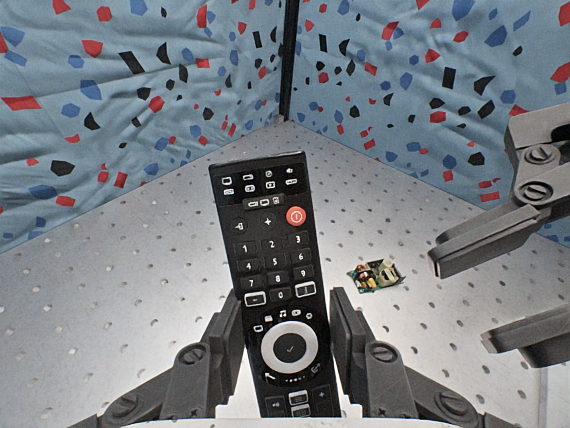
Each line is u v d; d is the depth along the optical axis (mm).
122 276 458
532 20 443
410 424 54
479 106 556
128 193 608
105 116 487
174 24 497
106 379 351
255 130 865
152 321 411
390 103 674
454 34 518
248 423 55
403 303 464
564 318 74
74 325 395
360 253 536
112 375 354
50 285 437
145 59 489
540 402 368
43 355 364
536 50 459
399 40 585
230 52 629
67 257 477
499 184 613
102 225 535
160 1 459
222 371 90
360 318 111
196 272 475
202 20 535
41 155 441
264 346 120
